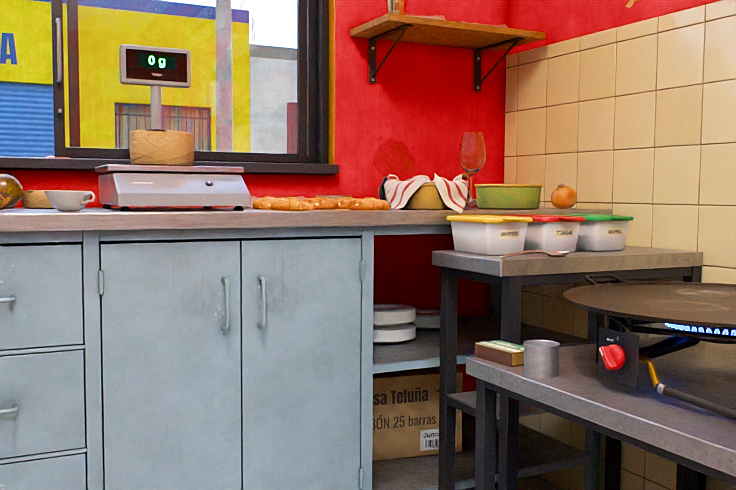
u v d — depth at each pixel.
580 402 1.318
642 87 2.134
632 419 1.212
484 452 1.630
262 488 1.809
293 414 1.831
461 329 2.416
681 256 1.923
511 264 1.691
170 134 1.829
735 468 1.046
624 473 2.231
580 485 2.399
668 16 2.047
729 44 1.883
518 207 2.119
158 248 1.669
